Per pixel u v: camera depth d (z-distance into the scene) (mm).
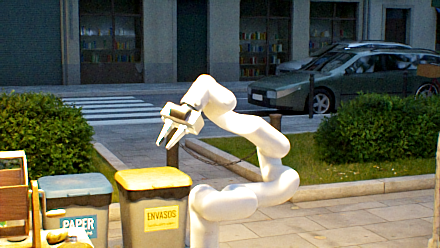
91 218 3636
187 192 3856
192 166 7333
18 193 1927
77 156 5731
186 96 1982
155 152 8235
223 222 5086
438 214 2939
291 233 4803
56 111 5643
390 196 5944
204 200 1935
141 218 3769
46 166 5581
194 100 1966
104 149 7773
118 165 6805
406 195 5984
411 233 4813
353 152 6797
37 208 2035
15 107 5429
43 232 2387
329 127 6886
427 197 5917
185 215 3891
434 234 2958
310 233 4806
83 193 3543
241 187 2019
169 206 3825
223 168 7223
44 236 2339
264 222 5092
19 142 5462
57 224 3573
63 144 5675
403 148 7126
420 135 7083
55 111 5628
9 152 2061
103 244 3697
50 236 2234
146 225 3789
